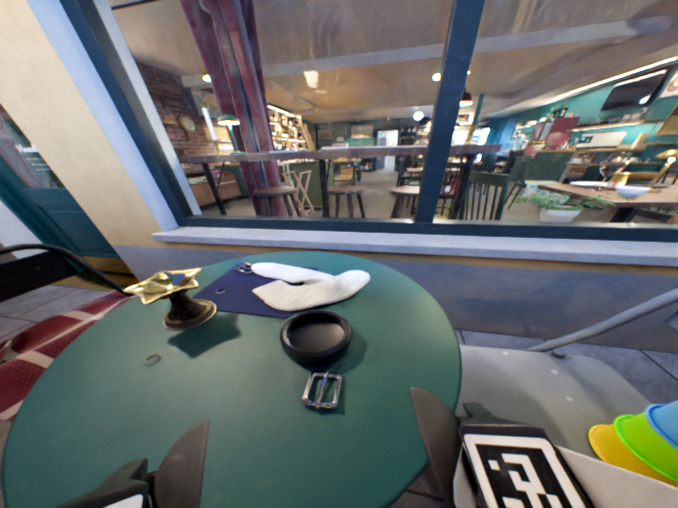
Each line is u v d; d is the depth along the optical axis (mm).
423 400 81
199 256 1218
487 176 1246
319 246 975
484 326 1120
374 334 349
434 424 73
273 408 252
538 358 552
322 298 423
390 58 3102
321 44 2828
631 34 2586
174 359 319
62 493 194
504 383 497
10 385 472
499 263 897
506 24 2529
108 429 239
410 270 1002
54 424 245
